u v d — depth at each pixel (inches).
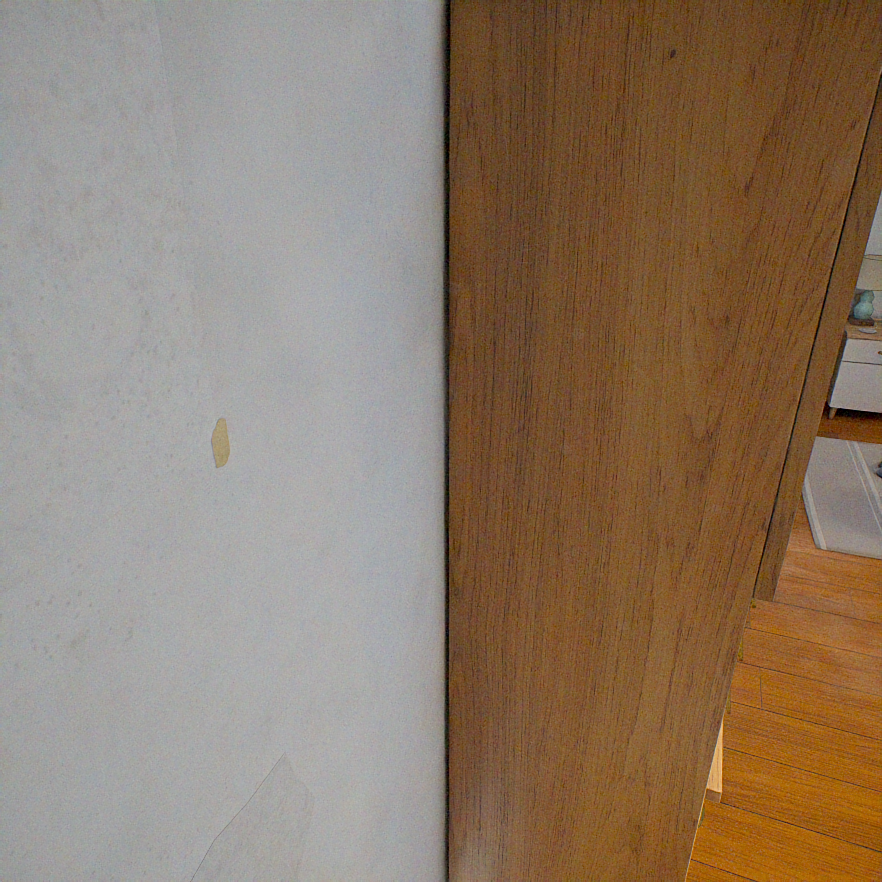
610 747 32.61
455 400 27.82
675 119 21.10
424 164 22.64
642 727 31.42
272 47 14.38
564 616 30.38
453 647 33.53
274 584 17.69
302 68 15.47
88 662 12.16
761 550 25.88
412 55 20.60
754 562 26.17
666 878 34.89
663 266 22.94
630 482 26.60
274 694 18.57
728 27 19.73
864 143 19.86
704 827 75.63
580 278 24.06
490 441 28.03
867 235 20.71
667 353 24.07
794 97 19.86
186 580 14.34
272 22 14.26
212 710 15.95
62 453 10.95
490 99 22.70
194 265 13.14
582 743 33.13
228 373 14.60
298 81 15.40
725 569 26.71
